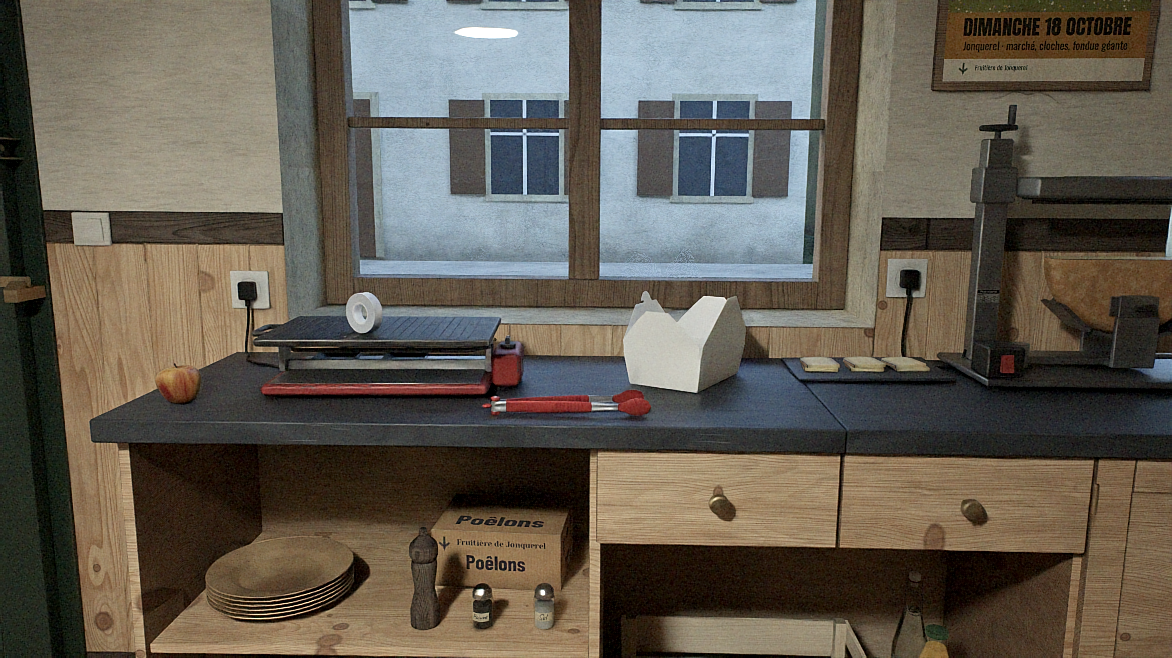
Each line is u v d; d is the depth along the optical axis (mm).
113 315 1968
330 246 2185
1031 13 1788
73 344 1983
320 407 1501
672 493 1435
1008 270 1895
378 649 1535
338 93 2119
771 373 1783
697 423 1418
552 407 1454
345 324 1669
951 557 1972
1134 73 1803
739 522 1440
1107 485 1411
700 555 2012
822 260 2156
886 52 1868
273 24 1859
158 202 1922
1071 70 1805
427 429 1409
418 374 1613
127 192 1920
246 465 1936
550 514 1819
